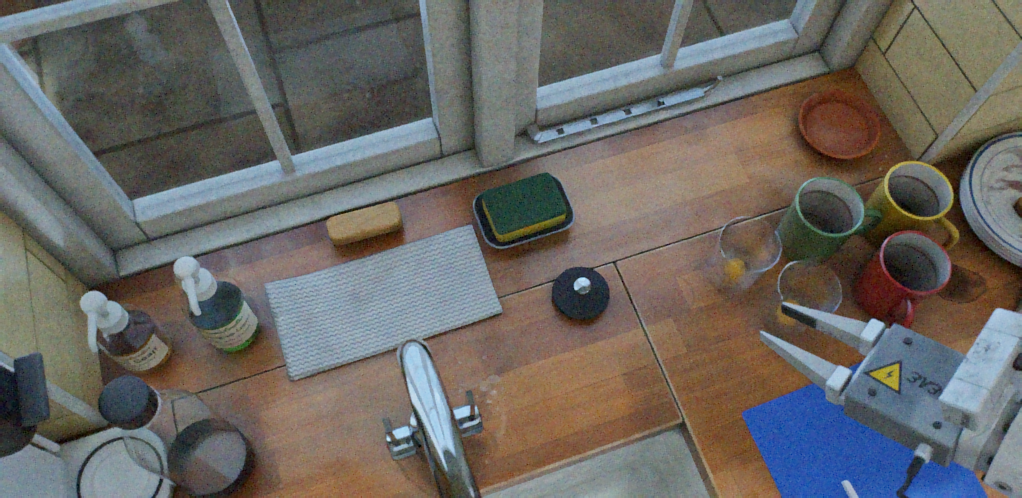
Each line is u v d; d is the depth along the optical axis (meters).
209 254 1.112
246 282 1.096
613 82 1.180
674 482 1.175
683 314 1.087
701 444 1.016
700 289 1.102
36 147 0.895
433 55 0.983
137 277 1.096
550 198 1.103
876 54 1.204
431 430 0.575
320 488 0.986
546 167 1.177
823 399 1.040
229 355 1.053
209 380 1.039
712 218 1.147
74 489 0.960
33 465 0.893
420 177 1.161
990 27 0.990
